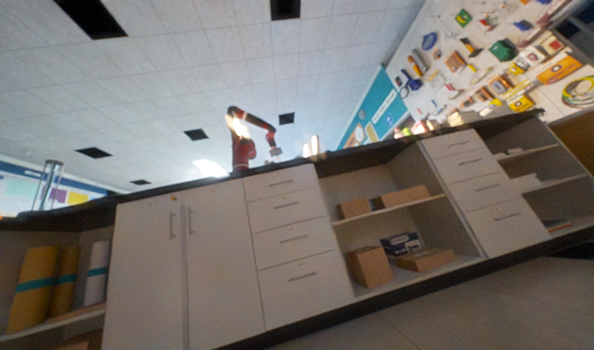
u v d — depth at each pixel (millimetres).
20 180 4488
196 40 3009
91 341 900
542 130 1416
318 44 3593
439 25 2800
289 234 1010
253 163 8028
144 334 825
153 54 3047
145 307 862
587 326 548
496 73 2382
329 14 3134
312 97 4981
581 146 1339
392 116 4437
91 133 4281
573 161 1303
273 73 3963
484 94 2493
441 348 606
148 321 843
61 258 1162
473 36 2535
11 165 4390
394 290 978
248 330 844
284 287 914
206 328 841
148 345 811
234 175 1105
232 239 989
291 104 5038
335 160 1262
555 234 1086
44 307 976
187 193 1074
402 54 3759
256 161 7912
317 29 3319
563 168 1355
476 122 1330
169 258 943
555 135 1366
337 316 925
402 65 3819
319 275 940
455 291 935
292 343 854
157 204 1044
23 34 2441
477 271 1029
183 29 2824
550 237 1059
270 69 3853
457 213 1112
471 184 1166
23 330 882
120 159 5465
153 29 2733
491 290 862
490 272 1029
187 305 867
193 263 939
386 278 1024
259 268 942
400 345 666
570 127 1372
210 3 2613
